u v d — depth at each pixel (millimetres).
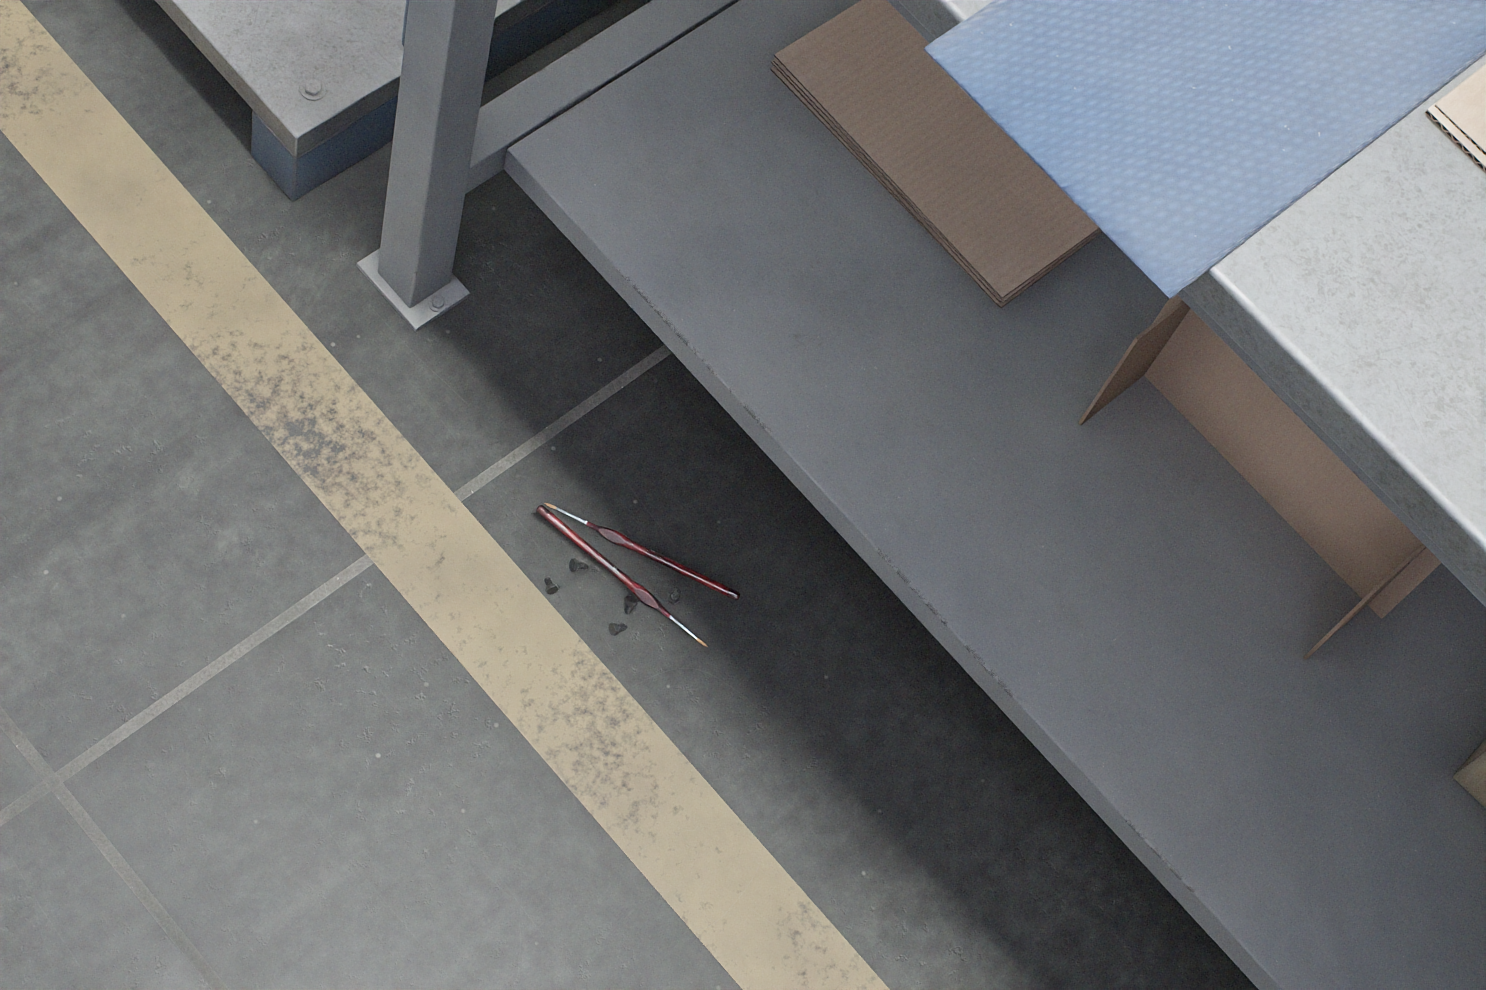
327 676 1982
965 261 2027
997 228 2040
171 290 2101
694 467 2120
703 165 2036
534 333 2148
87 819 1898
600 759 1993
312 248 2144
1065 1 1297
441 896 1922
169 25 2213
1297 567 1976
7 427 2022
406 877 1924
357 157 2179
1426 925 1864
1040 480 1967
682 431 2133
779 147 2057
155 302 2094
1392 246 1271
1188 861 1851
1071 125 1264
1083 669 1903
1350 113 1300
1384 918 1860
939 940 1980
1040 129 1259
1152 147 1267
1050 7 1293
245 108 2191
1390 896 1869
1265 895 1850
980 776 2047
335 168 2165
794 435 1944
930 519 1934
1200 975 2008
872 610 2093
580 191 2004
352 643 1997
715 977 1934
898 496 1938
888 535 1922
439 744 1974
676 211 2012
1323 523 1956
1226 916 1838
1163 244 1243
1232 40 1306
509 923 1923
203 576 1998
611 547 2075
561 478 2093
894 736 2048
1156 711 1899
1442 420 1231
